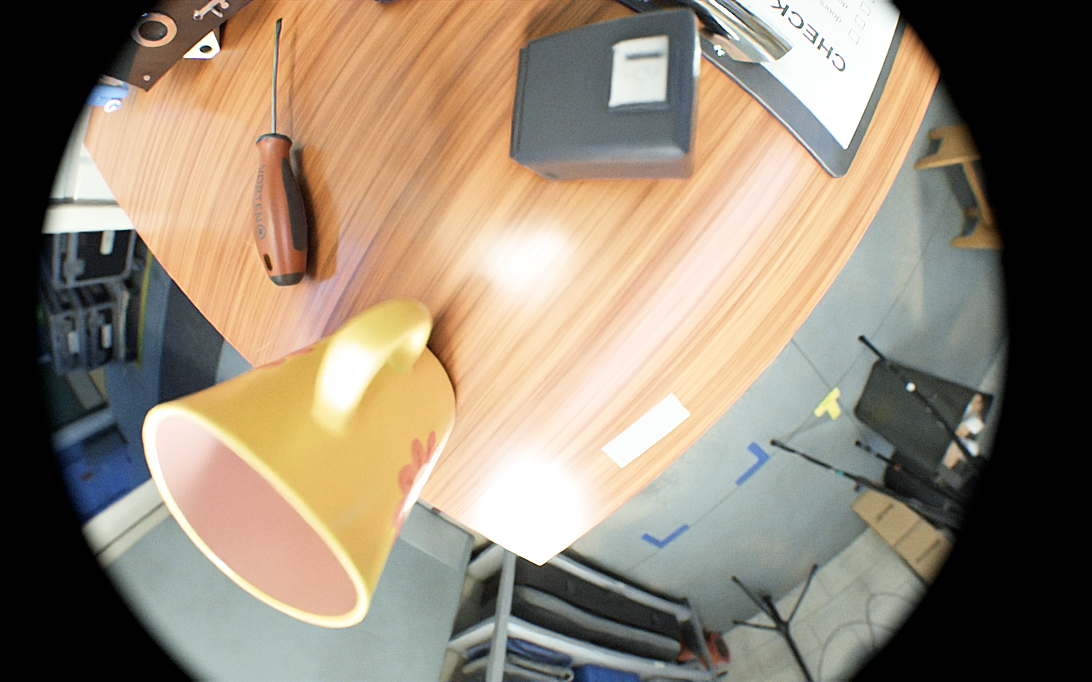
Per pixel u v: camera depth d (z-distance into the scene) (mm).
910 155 743
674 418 147
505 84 116
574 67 85
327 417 68
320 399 64
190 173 136
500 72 115
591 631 976
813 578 1316
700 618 1467
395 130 124
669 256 129
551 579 1125
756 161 114
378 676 609
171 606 396
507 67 114
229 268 149
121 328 1134
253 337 158
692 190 121
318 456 64
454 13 109
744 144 113
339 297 146
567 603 1039
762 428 1096
